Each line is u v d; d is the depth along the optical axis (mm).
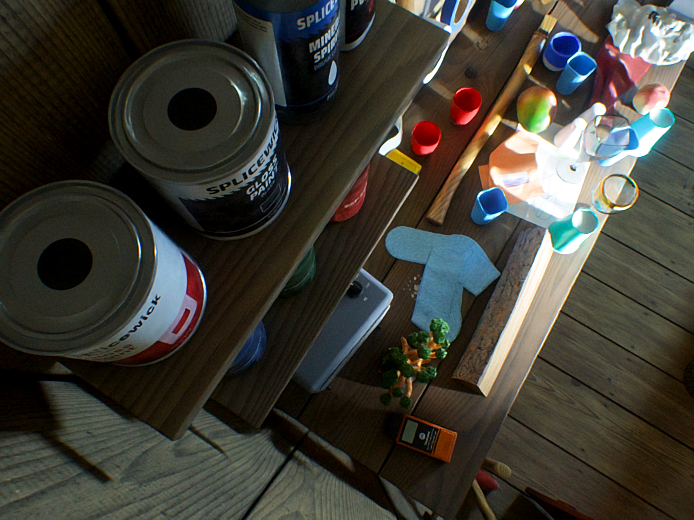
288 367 677
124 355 324
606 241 2139
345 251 725
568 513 1496
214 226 380
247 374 674
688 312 2059
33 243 289
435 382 1104
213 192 320
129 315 277
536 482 1866
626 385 1972
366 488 1151
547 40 1364
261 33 330
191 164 306
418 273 1173
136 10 351
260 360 679
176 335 360
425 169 1248
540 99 1212
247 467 661
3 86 292
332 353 862
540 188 1230
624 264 2111
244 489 561
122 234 293
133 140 306
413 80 459
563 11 1392
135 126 313
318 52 355
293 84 379
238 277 404
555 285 1171
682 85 2366
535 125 1224
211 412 867
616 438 1916
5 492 277
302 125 444
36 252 288
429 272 1168
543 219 1216
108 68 357
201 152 308
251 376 673
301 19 316
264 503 557
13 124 311
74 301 280
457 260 1166
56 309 279
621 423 1932
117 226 294
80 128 363
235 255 409
